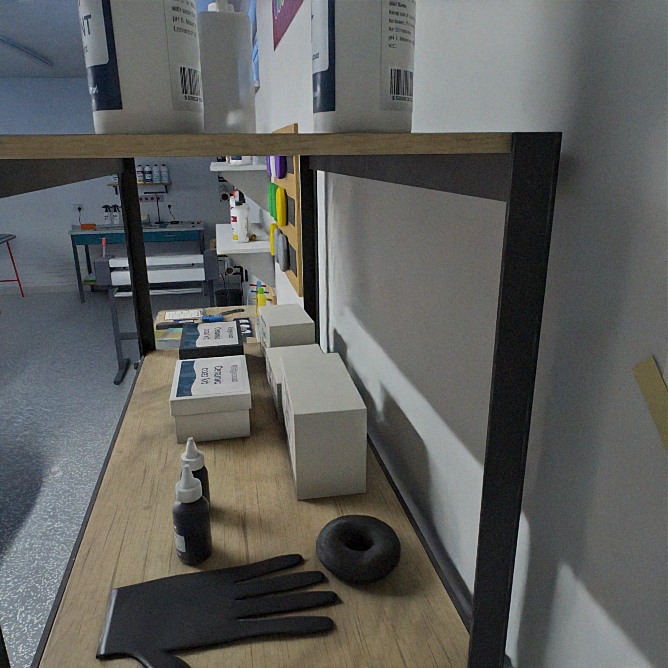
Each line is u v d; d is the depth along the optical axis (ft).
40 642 1.630
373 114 1.218
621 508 1.105
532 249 1.161
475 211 1.642
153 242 24.880
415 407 2.309
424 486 2.267
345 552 1.838
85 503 9.741
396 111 1.238
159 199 24.351
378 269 2.712
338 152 1.039
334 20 1.177
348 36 1.175
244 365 3.061
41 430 12.340
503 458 1.309
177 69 1.138
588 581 1.228
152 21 1.087
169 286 25.564
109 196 23.949
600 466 1.159
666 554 0.996
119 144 0.961
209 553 1.952
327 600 1.748
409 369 2.351
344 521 1.988
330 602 1.748
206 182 24.566
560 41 1.191
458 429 1.881
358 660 1.557
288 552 1.980
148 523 2.144
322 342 4.478
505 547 1.394
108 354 16.979
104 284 14.268
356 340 3.285
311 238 4.031
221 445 2.710
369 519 2.001
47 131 22.747
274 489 2.351
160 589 1.801
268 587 1.803
